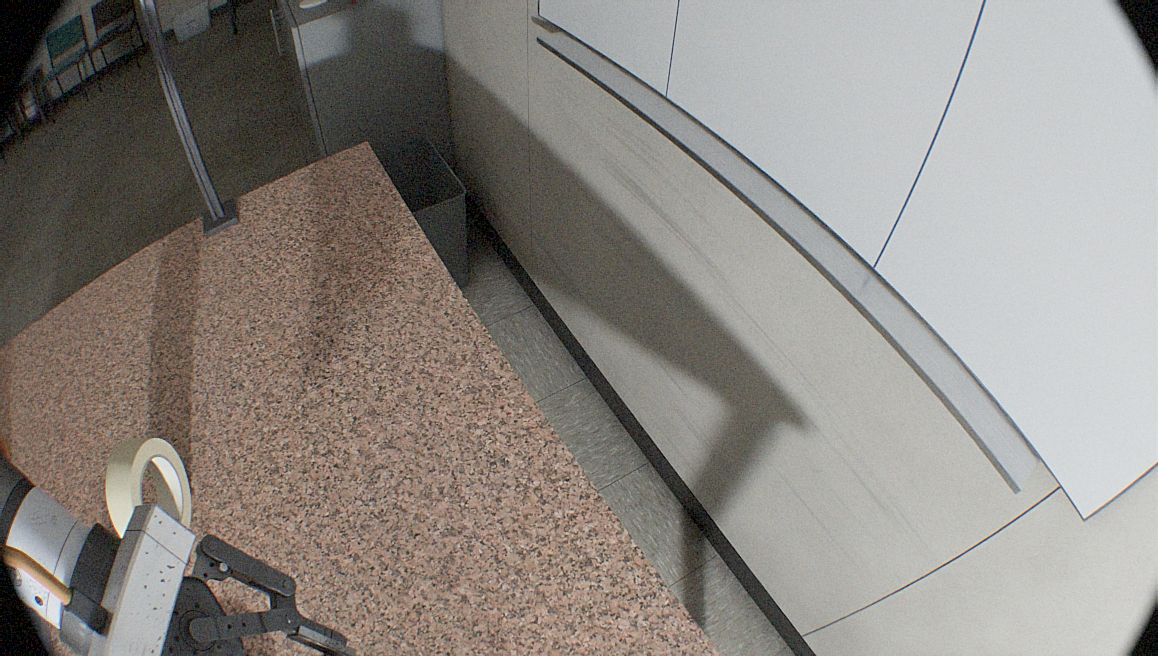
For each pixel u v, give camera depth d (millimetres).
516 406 570
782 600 1131
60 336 580
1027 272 412
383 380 579
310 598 432
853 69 498
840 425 776
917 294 553
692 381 1120
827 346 742
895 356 634
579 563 476
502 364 599
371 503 496
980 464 553
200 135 2450
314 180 784
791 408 869
